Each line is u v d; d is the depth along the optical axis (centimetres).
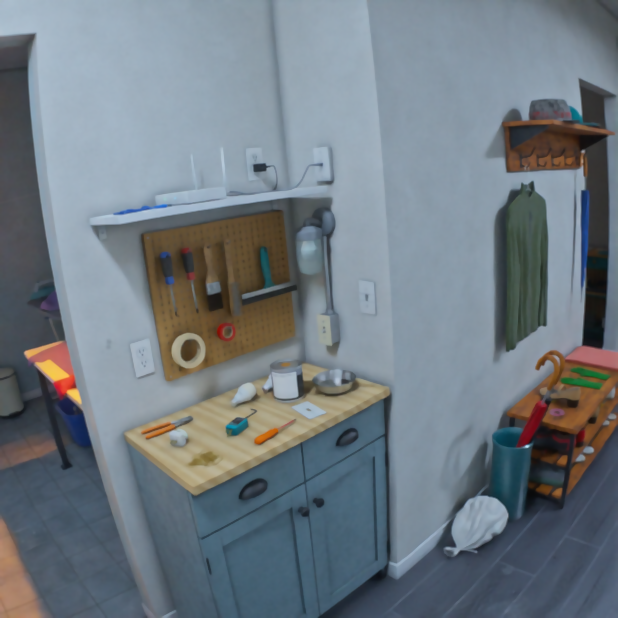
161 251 159.4
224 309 178.6
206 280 168.5
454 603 183.3
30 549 231.1
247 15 166.5
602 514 215.9
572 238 276.8
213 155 168.2
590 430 246.5
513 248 212.4
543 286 240.1
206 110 163.4
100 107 139.7
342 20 151.5
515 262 214.7
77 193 140.2
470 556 208.4
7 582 205.0
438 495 212.3
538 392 253.7
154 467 146.8
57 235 138.4
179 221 164.0
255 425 159.0
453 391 205.5
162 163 156.6
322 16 156.9
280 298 194.5
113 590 204.9
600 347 417.5
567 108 196.6
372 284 172.8
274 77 179.0
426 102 167.9
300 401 172.9
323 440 162.3
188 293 168.2
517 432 229.9
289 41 171.1
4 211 390.5
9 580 206.6
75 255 143.0
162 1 144.8
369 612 185.5
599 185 426.7
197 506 133.4
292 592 165.7
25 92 381.3
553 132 239.2
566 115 196.3
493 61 195.6
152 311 162.5
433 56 167.5
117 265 152.3
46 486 290.7
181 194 141.4
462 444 218.6
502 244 216.5
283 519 157.0
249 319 186.4
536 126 196.2
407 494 195.2
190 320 170.2
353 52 152.4
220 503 138.4
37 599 195.8
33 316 422.0
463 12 177.5
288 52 173.0
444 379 199.2
